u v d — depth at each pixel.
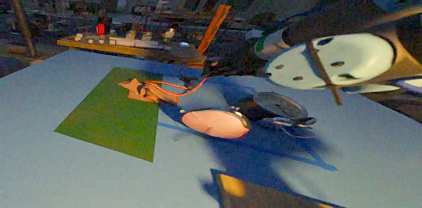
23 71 0.533
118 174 0.227
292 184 0.227
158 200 0.199
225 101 0.423
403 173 0.252
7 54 2.713
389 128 0.353
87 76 0.522
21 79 0.479
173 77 0.550
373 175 0.246
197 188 0.215
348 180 0.236
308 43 0.124
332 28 0.171
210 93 0.459
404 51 0.097
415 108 0.907
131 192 0.206
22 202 0.190
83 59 0.675
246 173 0.238
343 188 0.225
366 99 0.473
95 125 0.312
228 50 3.834
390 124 0.367
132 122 0.325
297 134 0.321
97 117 0.334
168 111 0.370
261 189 0.206
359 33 0.115
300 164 0.257
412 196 0.220
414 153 0.291
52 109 0.355
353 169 0.254
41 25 4.789
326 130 0.337
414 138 0.328
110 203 0.194
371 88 0.156
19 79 0.479
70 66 0.595
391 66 0.104
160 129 0.314
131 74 0.549
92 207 0.189
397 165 0.265
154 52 0.876
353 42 0.106
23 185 0.208
